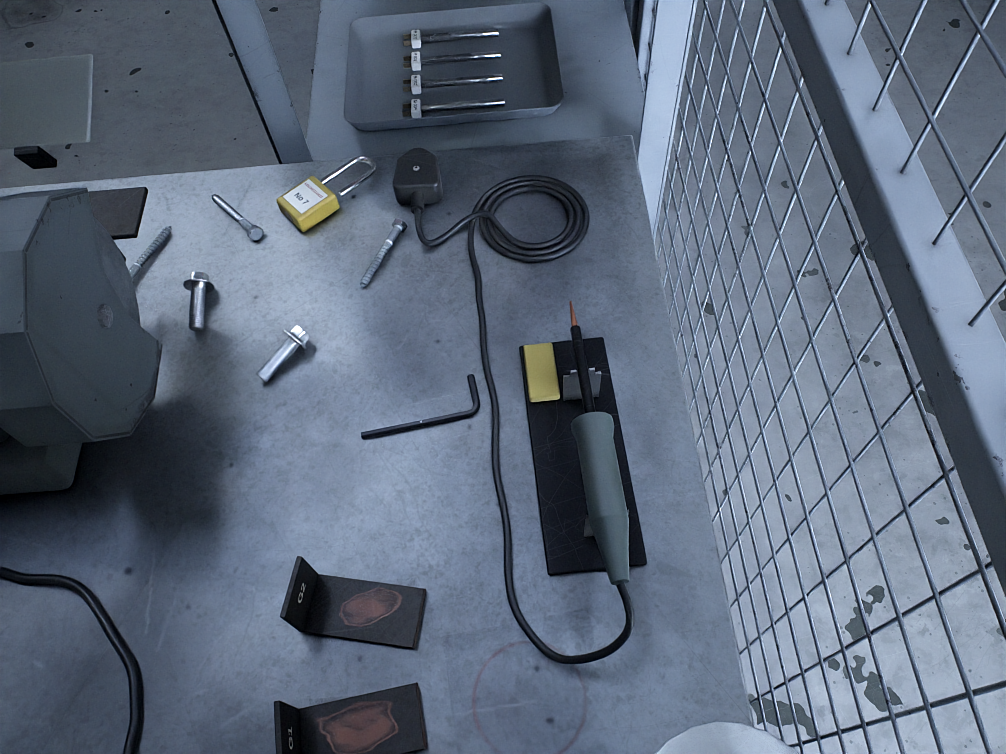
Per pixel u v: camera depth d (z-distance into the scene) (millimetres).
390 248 683
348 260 678
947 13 2184
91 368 485
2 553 556
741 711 477
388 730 478
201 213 716
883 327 1664
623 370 606
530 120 900
